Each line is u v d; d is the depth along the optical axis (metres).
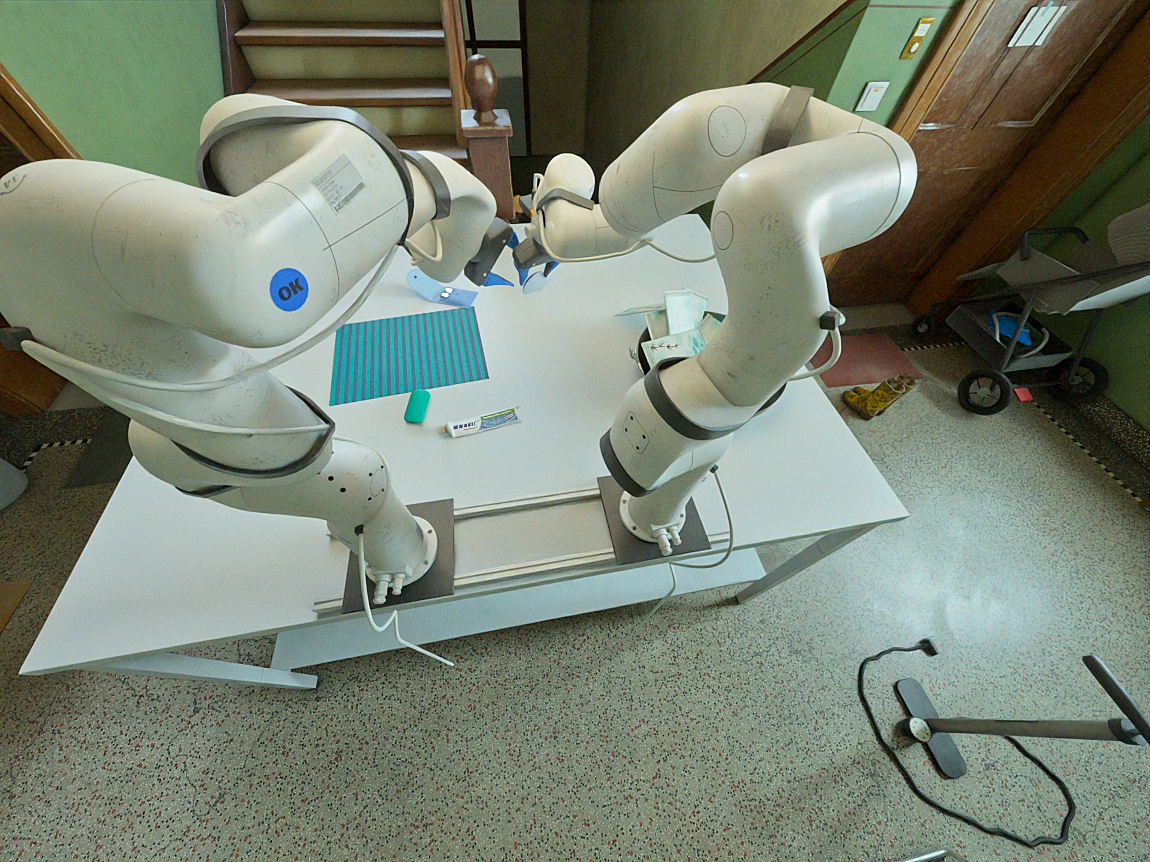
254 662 1.339
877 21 1.261
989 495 1.817
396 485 0.812
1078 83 1.717
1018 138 1.868
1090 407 2.092
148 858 1.072
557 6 3.920
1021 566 1.630
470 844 1.110
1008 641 1.464
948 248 2.327
